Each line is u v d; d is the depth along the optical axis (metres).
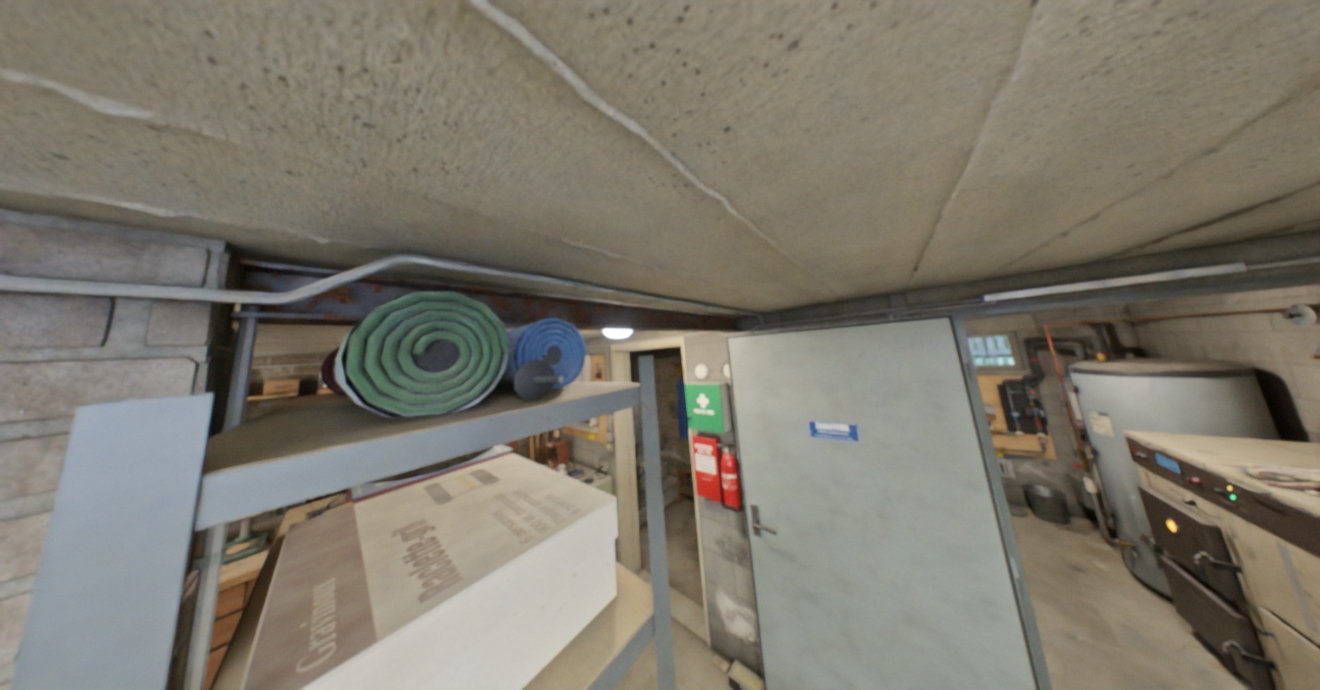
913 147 0.280
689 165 0.285
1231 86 0.236
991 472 1.050
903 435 1.127
